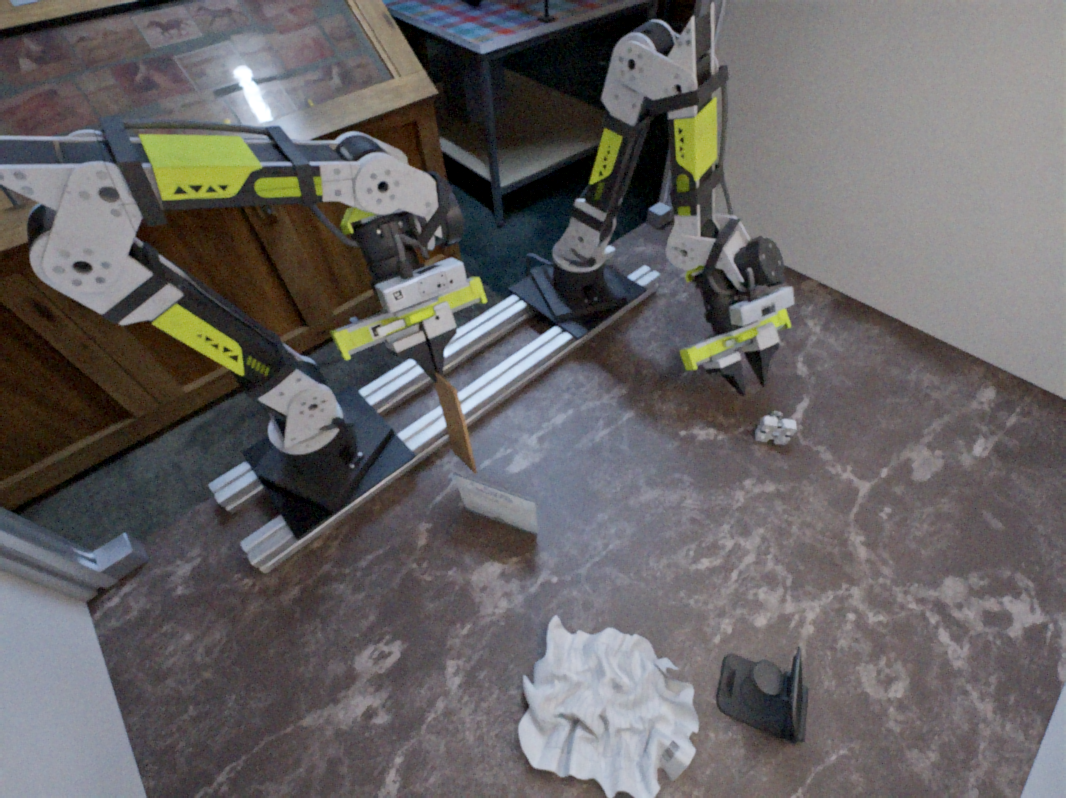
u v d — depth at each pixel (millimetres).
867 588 615
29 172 327
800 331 895
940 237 785
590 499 704
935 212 772
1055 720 518
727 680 551
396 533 682
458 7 2330
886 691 546
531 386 837
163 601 636
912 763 507
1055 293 718
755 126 904
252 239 1730
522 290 923
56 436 1676
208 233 1626
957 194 739
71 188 342
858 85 756
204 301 461
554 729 530
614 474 727
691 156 599
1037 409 771
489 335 894
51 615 565
